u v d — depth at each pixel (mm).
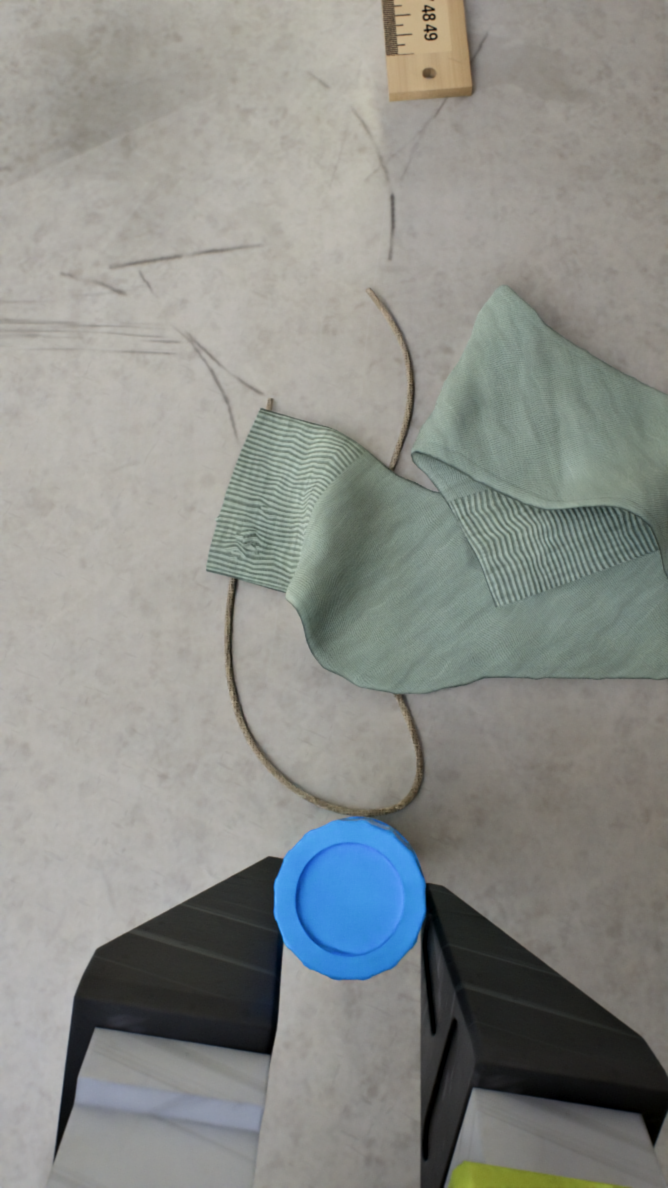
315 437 353
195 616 343
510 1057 124
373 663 331
